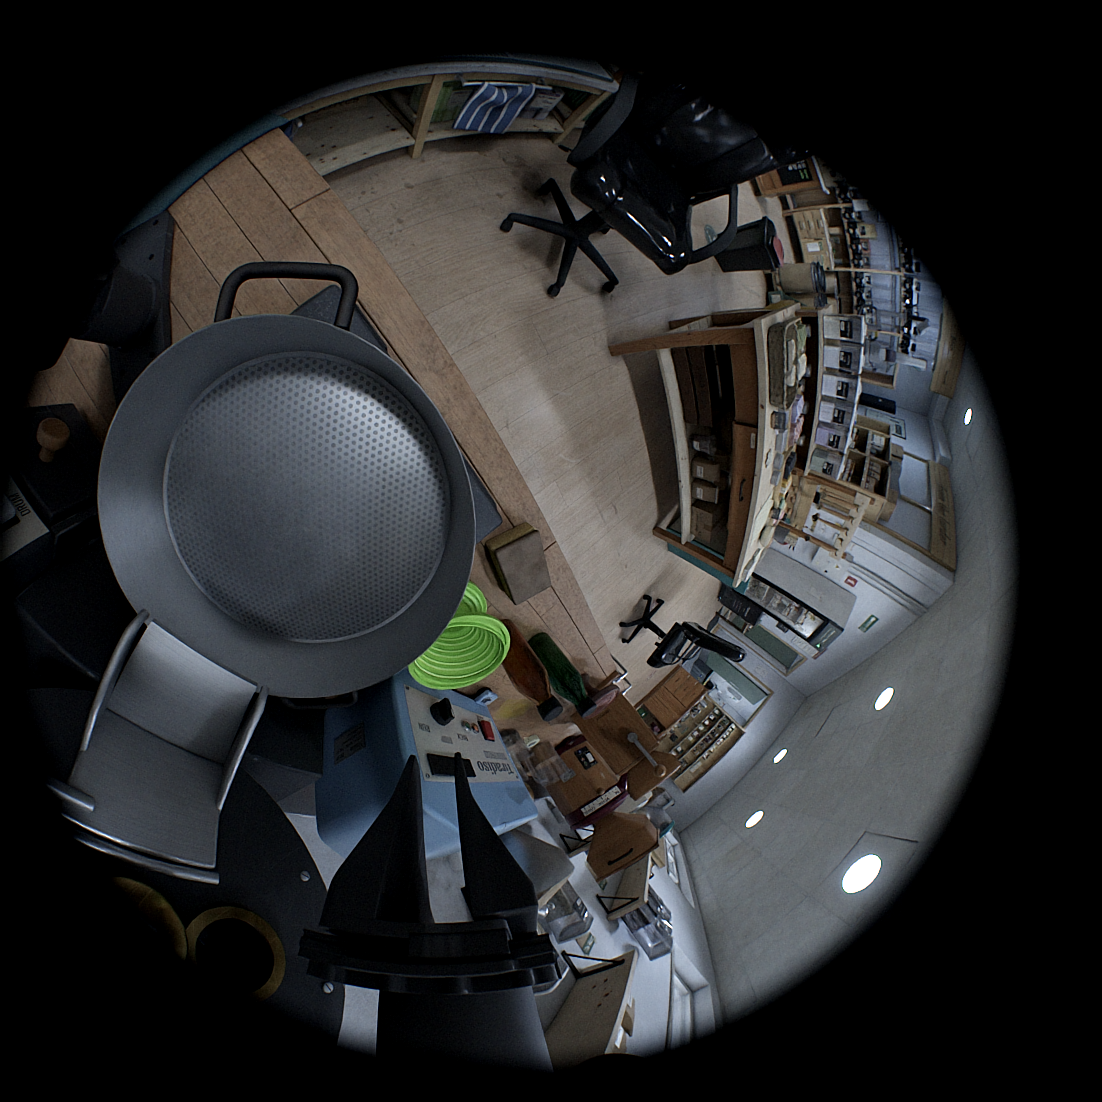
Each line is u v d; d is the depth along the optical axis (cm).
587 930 29.2
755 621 313.2
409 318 16.1
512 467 27.7
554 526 142.6
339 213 7.7
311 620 20.6
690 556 187.7
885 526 107.6
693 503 144.5
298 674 17.9
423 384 19.8
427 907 5.7
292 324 7.1
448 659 30.6
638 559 197.0
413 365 18.5
